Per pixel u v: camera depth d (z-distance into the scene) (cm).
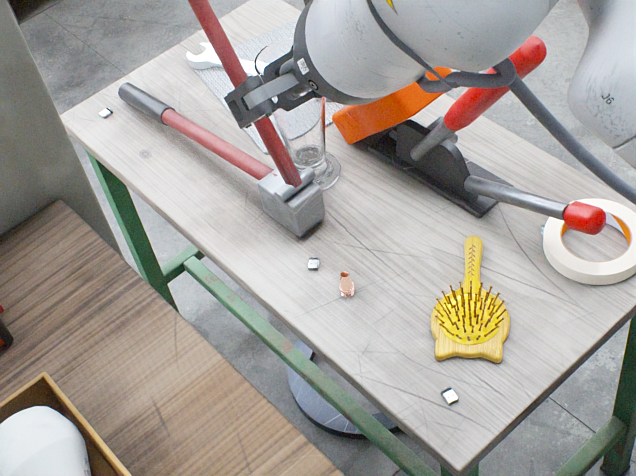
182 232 118.1
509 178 115.2
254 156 124.1
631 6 36.9
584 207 97.6
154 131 130.2
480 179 109.6
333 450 155.2
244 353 170.6
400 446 134.9
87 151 139.1
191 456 60.2
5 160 73.0
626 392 127.5
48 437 55.7
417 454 152.9
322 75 54.4
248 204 118.3
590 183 112.9
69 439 56.5
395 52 45.5
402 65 47.3
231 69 102.3
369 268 108.7
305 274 109.4
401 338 101.6
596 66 37.2
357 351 101.3
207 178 122.5
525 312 101.7
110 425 62.6
